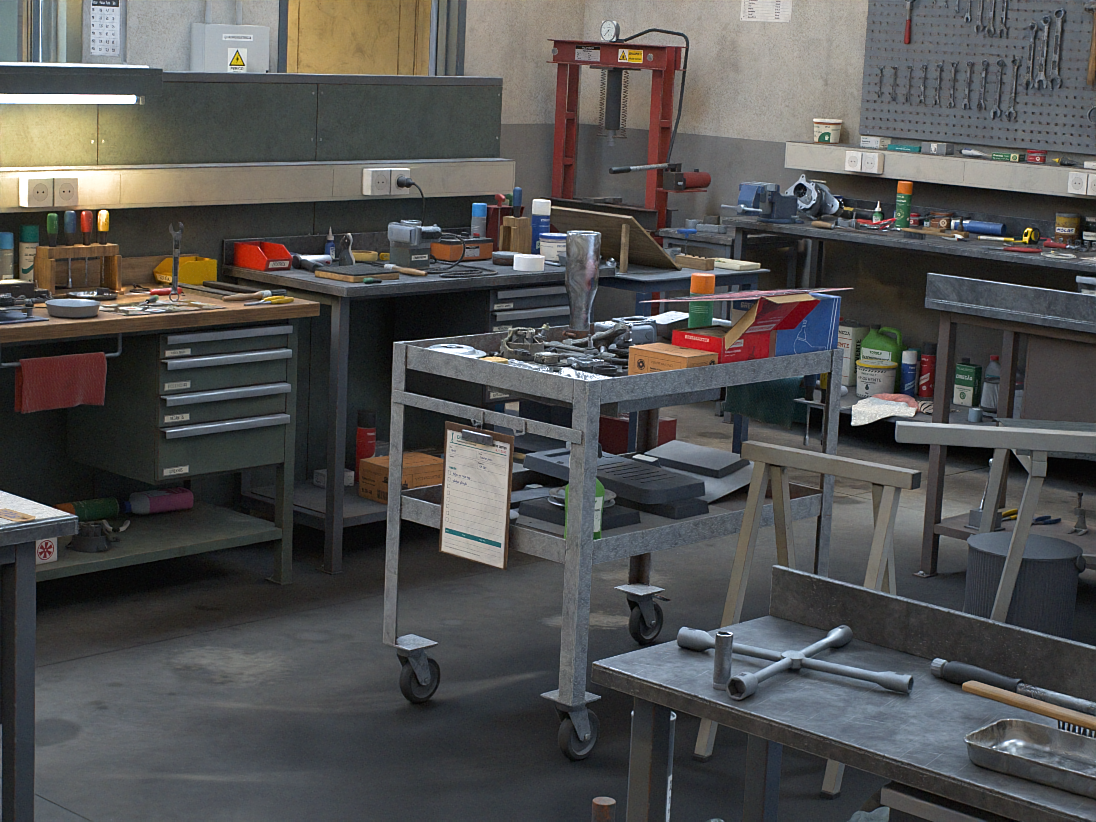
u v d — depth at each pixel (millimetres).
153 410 6183
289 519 6582
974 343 9456
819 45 9869
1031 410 6807
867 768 2809
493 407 7798
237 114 6883
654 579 6874
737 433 7977
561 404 5369
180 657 5825
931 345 9429
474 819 4760
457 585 6689
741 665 3146
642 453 6098
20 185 6227
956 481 8605
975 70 9301
